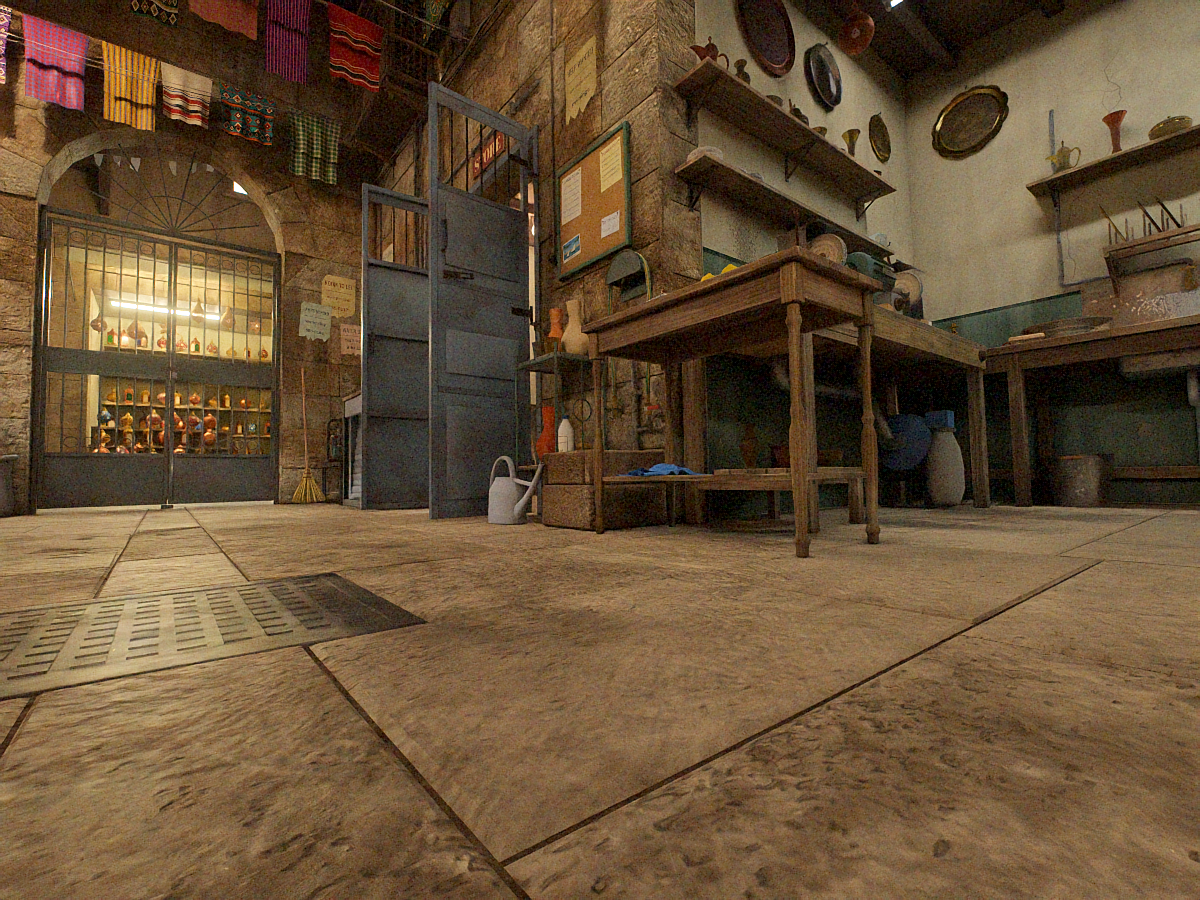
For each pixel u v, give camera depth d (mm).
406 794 354
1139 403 2959
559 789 357
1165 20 2909
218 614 859
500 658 618
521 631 724
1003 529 1838
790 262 1331
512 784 364
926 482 2940
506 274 2939
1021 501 2884
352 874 283
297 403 5006
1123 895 260
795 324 1330
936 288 3752
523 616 802
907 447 2948
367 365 3586
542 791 355
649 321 1735
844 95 3368
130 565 1377
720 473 2203
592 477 2009
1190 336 2422
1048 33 3297
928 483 2861
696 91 2400
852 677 545
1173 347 2462
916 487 3707
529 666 590
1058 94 3255
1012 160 3427
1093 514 2359
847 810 330
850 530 1893
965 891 265
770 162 2830
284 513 3505
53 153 4080
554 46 2994
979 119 3565
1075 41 3198
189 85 4326
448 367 2689
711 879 275
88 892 274
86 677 580
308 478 4789
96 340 7621
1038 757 386
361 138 4878
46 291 4088
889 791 348
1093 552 1307
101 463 4235
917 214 3857
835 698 502
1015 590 915
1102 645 625
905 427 2960
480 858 297
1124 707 464
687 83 2357
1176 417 2849
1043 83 3312
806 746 407
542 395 3018
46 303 4085
